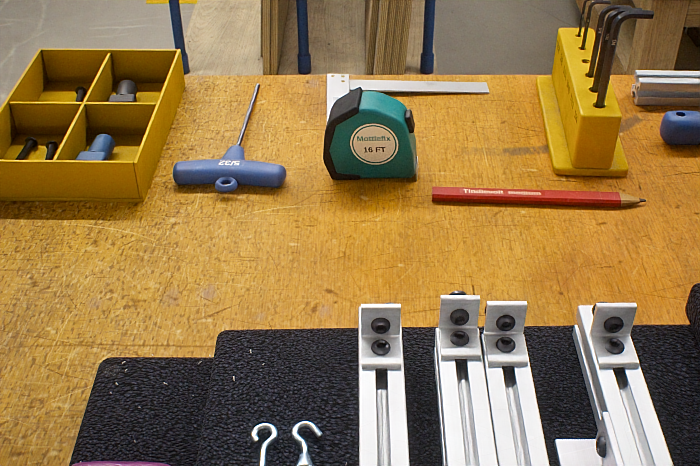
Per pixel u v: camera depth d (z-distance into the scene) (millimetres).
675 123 799
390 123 739
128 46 2969
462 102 883
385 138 748
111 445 528
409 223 732
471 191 753
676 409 515
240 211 746
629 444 464
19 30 3069
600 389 496
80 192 752
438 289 669
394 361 507
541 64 2849
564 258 696
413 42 2522
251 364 545
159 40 3002
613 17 733
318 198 760
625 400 498
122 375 571
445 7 3187
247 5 2723
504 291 666
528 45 2952
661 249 703
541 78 903
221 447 496
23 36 3033
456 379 500
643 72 875
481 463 455
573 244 709
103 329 639
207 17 2660
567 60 822
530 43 2963
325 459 489
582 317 538
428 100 886
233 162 772
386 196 761
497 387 495
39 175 743
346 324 640
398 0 2117
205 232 725
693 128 799
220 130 846
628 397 499
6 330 638
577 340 548
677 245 707
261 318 646
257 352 553
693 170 788
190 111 873
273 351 553
